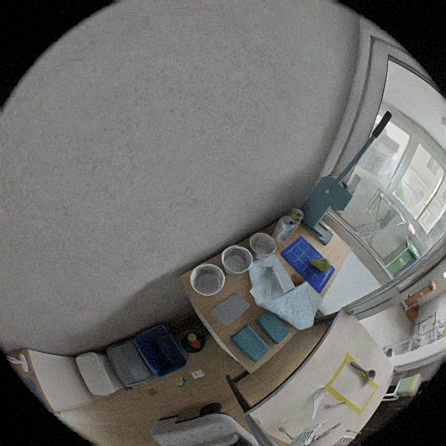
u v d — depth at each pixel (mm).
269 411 220
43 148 61
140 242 290
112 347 520
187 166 243
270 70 162
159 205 262
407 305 931
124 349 546
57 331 208
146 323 668
